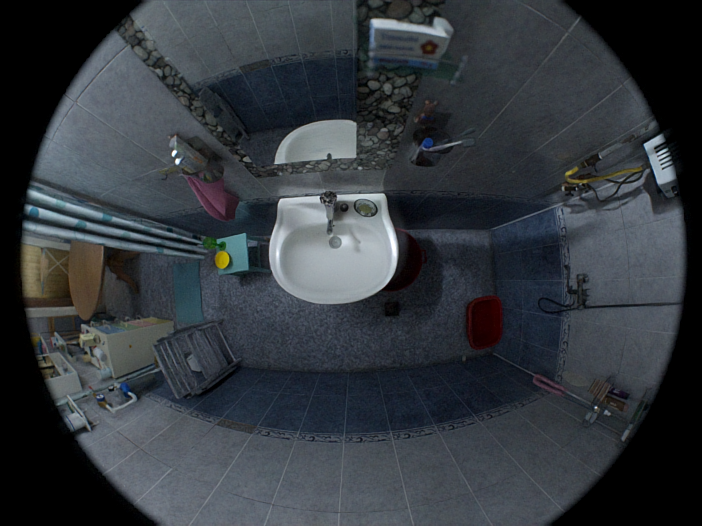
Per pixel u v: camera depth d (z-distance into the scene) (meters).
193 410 0.837
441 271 1.711
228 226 1.335
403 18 0.170
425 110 0.379
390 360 1.638
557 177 0.602
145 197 0.648
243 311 1.678
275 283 1.704
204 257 1.431
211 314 1.674
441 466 0.548
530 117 0.338
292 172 0.667
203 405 0.918
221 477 0.435
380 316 1.680
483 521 0.218
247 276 1.709
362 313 1.682
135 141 0.321
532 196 0.853
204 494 0.315
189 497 0.267
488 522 0.205
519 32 0.139
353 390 1.312
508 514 0.201
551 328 0.969
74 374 0.413
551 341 0.949
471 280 1.699
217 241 1.337
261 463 0.578
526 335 1.211
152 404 0.735
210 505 0.275
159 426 0.585
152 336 1.318
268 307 1.682
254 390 1.232
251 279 1.706
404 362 1.634
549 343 0.964
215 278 1.708
